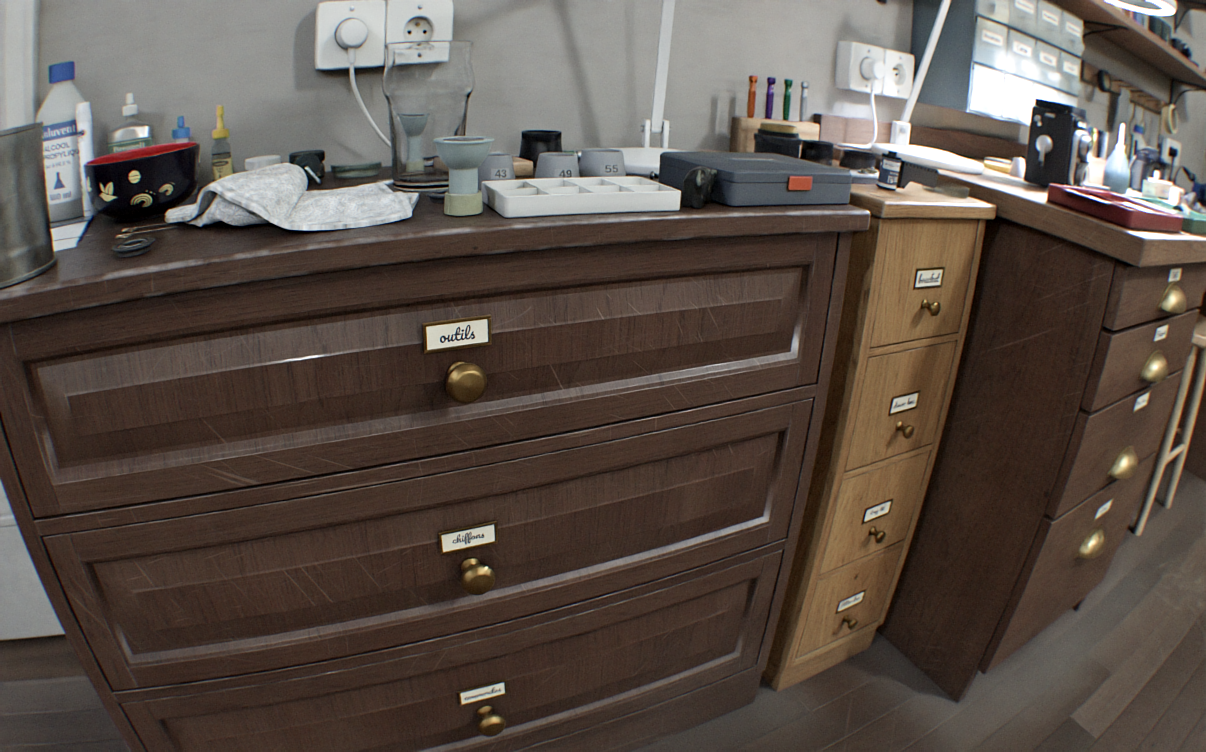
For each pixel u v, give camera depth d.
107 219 0.603
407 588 0.656
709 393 0.727
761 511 0.847
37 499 0.455
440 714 0.740
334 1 0.750
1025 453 0.857
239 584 0.573
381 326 0.556
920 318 0.837
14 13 0.544
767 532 0.857
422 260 0.532
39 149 0.404
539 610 0.739
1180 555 1.287
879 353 0.823
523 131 0.857
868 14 1.093
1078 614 1.154
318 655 0.637
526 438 0.655
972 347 0.926
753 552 0.858
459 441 0.621
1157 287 0.751
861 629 1.073
